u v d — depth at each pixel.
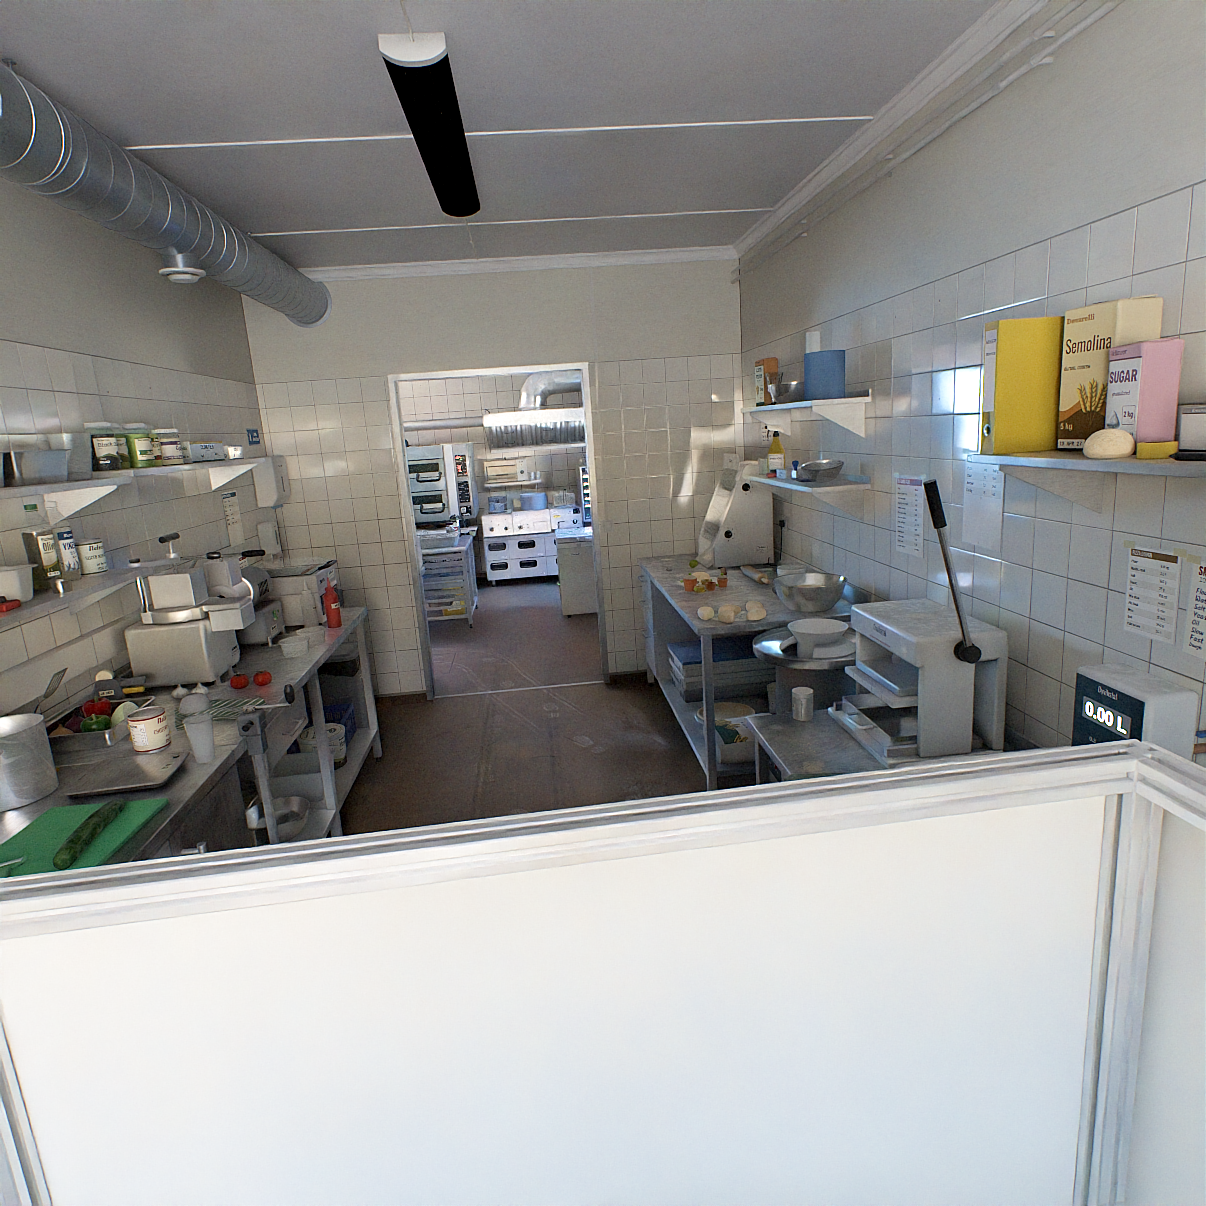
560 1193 0.685
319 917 0.601
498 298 4.805
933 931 0.676
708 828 0.601
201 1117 0.625
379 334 4.787
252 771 2.558
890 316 2.960
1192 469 1.306
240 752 2.358
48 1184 0.620
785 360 4.182
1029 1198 0.756
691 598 3.856
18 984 0.582
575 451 9.569
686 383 5.015
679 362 4.983
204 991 0.602
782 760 2.387
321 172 3.026
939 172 2.548
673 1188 0.699
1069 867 0.680
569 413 8.443
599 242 4.491
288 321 4.724
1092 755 0.645
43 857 1.721
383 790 4.000
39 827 1.865
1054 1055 0.722
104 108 2.348
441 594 7.193
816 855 0.645
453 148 2.706
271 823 2.476
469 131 2.723
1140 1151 0.706
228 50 2.061
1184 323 1.655
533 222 3.937
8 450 2.464
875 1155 0.720
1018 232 2.177
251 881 0.557
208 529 3.914
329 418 4.860
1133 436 1.571
